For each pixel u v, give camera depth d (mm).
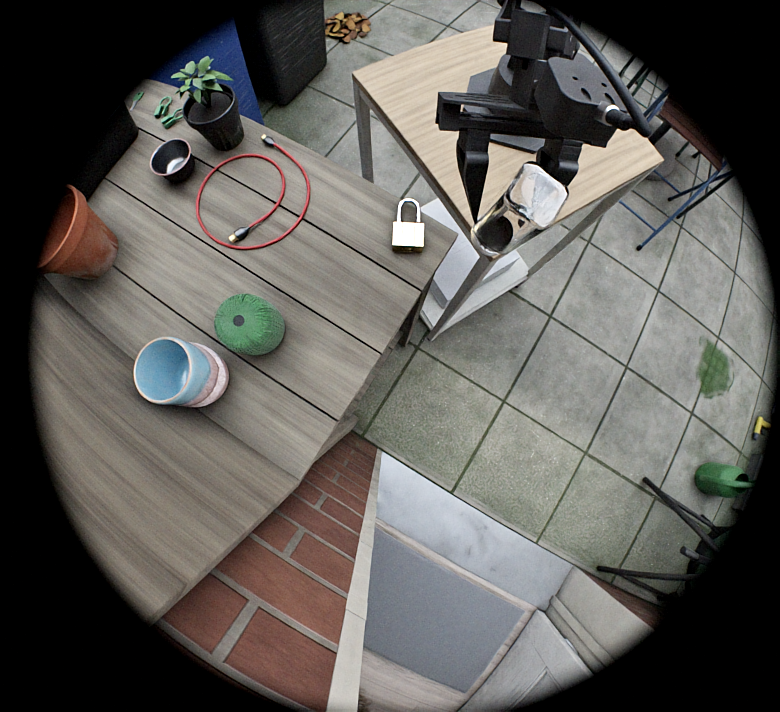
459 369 1314
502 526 1231
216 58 937
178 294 454
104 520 161
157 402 333
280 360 447
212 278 459
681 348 1377
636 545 1241
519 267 1229
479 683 1133
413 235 462
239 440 423
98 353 368
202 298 455
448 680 1124
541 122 267
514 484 1259
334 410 441
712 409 1344
